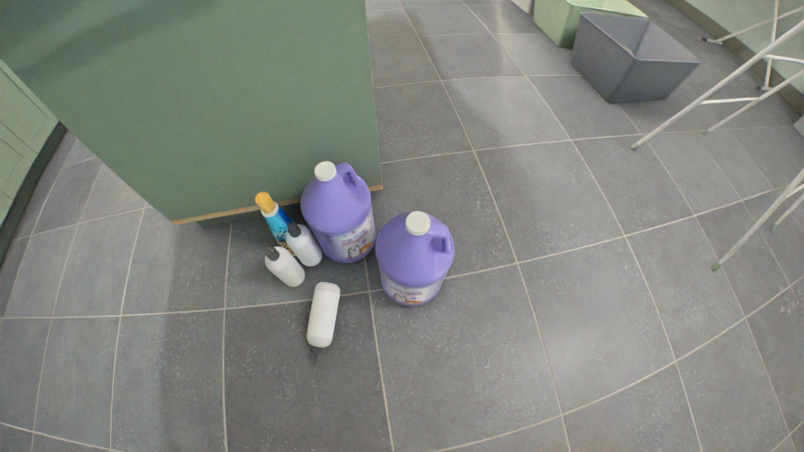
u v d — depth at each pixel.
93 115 0.401
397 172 0.912
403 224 0.506
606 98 1.060
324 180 0.541
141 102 0.414
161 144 0.505
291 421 0.575
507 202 0.838
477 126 1.000
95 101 0.380
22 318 0.683
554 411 0.548
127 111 0.420
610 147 0.935
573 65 1.195
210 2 0.316
